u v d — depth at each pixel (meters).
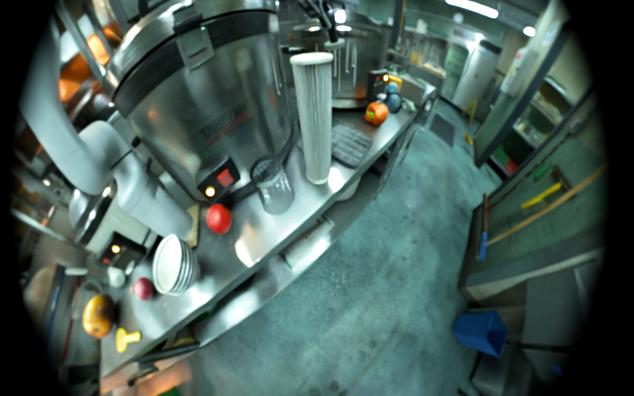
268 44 0.186
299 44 0.362
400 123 0.475
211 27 0.093
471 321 0.369
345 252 0.997
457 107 2.520
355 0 2.436
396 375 0.438
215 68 0.134
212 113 0.170
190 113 0.146
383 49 0.340
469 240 0.797
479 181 1.123
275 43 0.207
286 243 0.303
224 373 0.496
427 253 0.867
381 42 0.312
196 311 0.198
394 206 1.142
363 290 0.830
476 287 0.456
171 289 0.146
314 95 0.188
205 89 0.141
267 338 0.689
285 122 0.336
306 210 0.313
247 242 0.282
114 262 0.124
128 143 0.283
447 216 0.990
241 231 0.297
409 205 1.125
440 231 0.934
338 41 0.268
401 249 0.936
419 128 1.777
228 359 0.567
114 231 0.128
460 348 0.366
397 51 1.677
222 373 0.493
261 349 0.641
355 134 0.423
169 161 0.180
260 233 0.292
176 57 0.086
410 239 0.963
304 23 0.310
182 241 0.208
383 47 0.334
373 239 1.019
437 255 0.834
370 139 0.408
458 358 0.330
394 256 0.919
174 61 0.088
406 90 0.565
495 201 0.551
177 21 0.056
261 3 0.124
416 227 1.005
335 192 0.331
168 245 0.202
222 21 0.098
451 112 2.251
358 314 0.744
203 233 0.297
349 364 0.555
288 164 0.391
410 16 2.116
